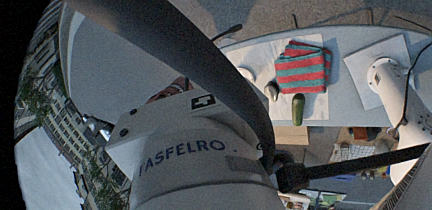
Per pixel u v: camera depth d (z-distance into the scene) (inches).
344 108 19.45
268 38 16.08
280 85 19.19
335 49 14.41
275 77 19.71
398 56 11.03
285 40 15.65
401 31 9.26
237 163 2.14
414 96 7.64
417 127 6.07
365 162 2.04
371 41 11.94
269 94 19.96
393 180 9.13
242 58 19.04
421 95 12.58
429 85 11.01
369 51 12.43
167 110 3.27
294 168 2.48
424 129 5.53
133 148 2.66
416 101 7.25
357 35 12.22
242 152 2.51
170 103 3.53
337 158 79.52
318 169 2.37
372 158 2.01
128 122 2.99
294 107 19.94
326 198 127.26
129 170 2.88
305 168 2.51
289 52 15.71
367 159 2.05
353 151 71.54
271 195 2.09
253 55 18.28
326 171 2.30
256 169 2.36
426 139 5.30
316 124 23.27
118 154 2.52
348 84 16.80
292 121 24.48
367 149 67.08
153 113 3.21
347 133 64.88
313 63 15.53
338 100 18.95
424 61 9.67
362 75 14.71
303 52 15.33
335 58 15.17
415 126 6.24
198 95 3.72
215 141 2.32
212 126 2.89
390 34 10.25
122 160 2.65
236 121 3.48
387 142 59.15
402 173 7.74
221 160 2.05
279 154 3.36
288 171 2.43
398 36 9.54
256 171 2.30
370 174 76.48
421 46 8.80
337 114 20.59
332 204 142.09
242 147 2.67
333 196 120.48
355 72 14.85
